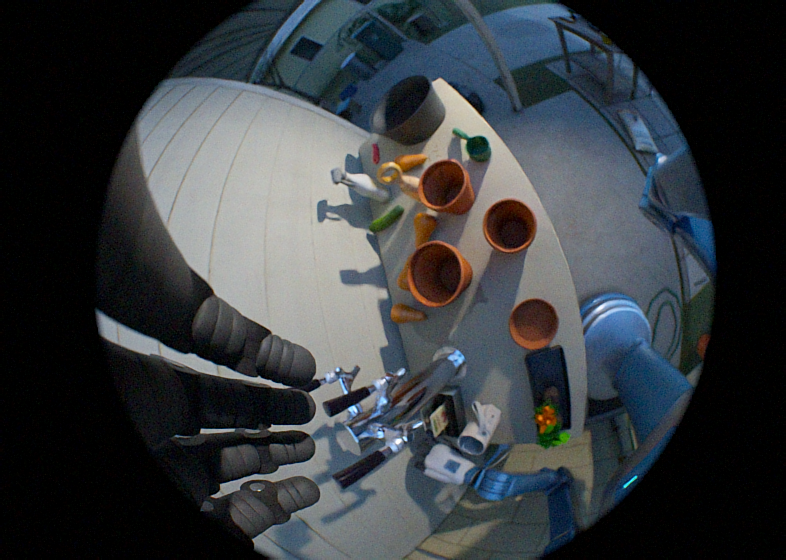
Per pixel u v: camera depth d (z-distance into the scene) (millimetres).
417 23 1049
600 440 368
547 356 334
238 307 308
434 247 430
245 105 362
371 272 671
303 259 479
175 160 166
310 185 564
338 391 420
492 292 439
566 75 496
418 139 552
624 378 335
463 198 382
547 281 349
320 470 269
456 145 487
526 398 356
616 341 452
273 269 406
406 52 1626
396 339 650
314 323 447
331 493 241
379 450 158
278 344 51
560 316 325
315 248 526
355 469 123
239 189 359
